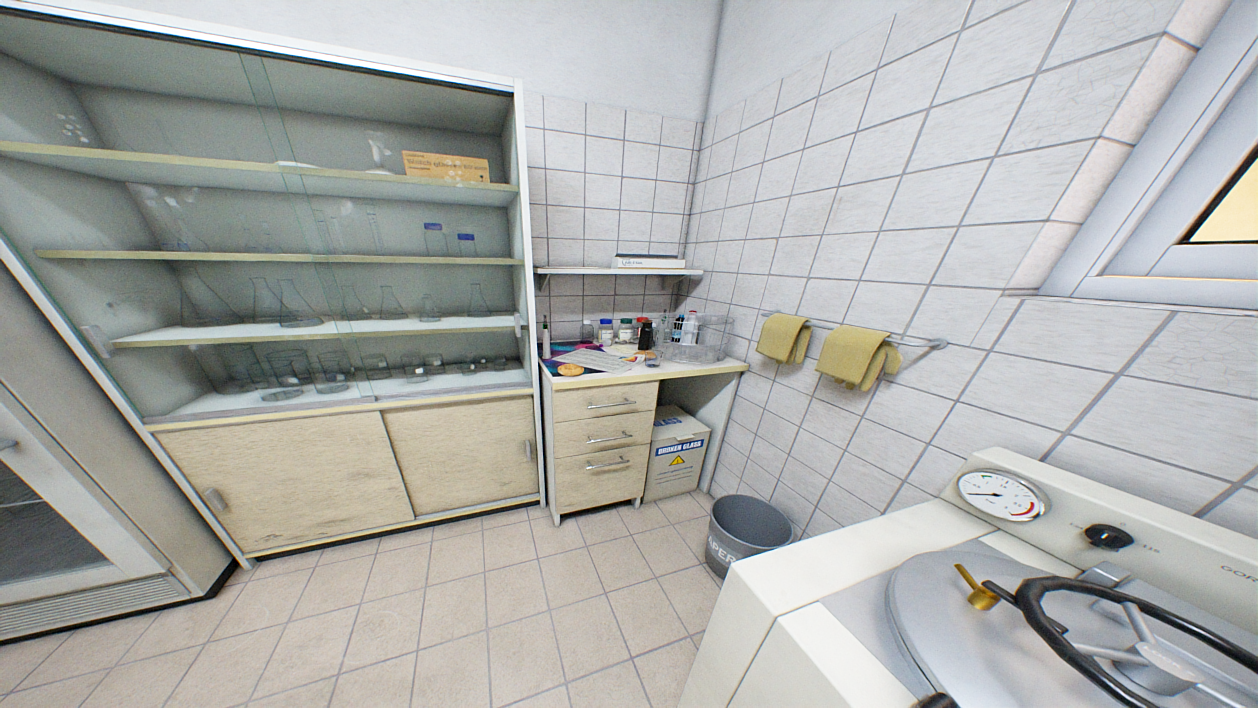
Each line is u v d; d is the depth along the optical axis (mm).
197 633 979
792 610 450
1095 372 547
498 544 1304
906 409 803
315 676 885
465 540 1319
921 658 371
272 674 888
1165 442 498
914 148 726
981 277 656
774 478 1218
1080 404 565
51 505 766
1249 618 400
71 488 760
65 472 742
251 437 981
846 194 865
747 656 506
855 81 813
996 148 616
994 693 334
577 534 1359
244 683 868
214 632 983
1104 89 507
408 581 1149
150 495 908
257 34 640
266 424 977
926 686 365
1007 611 409
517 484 1412
